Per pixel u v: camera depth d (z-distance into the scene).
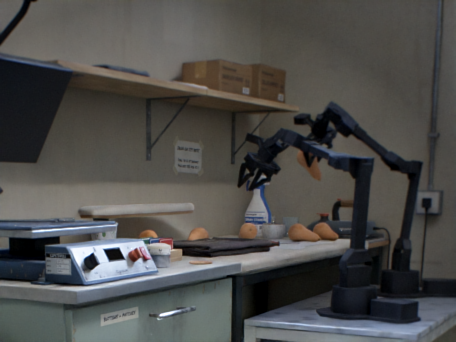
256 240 2.669
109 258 1.897
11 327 1.844
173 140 3.174
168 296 2.080
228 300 2.359
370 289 2.364
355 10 3.476
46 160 2.563
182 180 3.259
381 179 3.531
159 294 2.043
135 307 1.956
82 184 2.726
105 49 2.761
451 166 3.375
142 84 2.569
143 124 2.992
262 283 3.815
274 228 3.276
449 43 3.305
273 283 3.868
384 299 2.345
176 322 2.125
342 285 2.393
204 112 3.353
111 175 2.857
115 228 2.093
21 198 2.484
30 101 2.030
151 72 3.004
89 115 2.722
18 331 1.835
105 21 2.746
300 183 3.722
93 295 1.773
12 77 1.932
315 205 3.702
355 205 2.352
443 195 3.409
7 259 1.922
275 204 3.800
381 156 2.783
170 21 3.077
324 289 3.742
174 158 3.192
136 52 2.913
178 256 2.381
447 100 3.343
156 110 3.055
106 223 2.060
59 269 1.816
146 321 2.004
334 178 3.637
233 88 3.104
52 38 2.533
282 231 3.289
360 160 2.313
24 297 1.802
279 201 3.788
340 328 2.207
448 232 3.422
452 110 3.339
